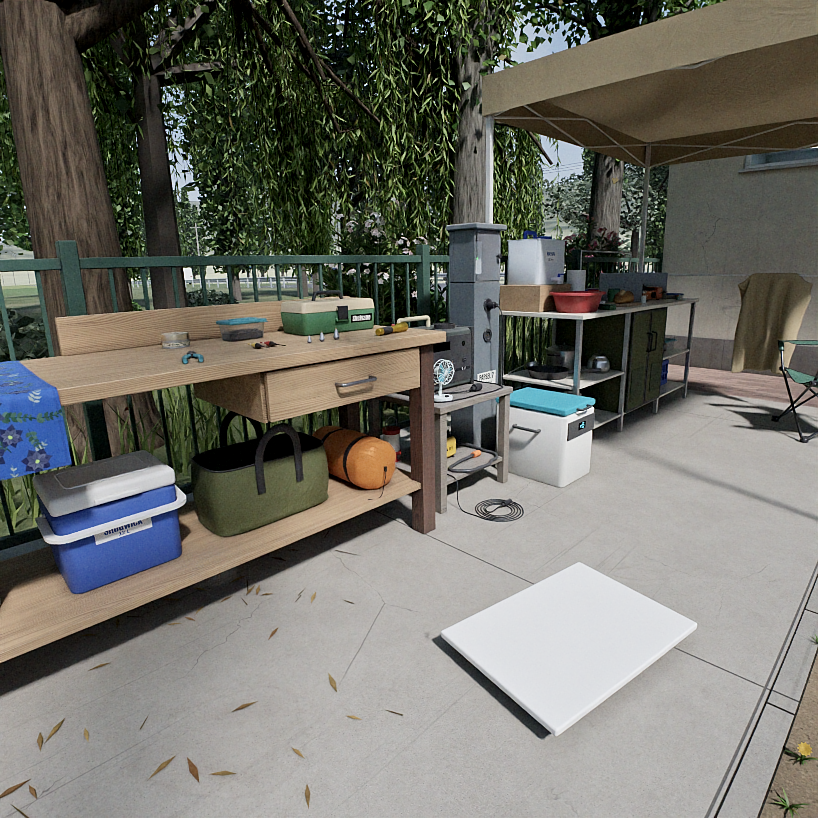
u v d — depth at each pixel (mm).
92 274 3007
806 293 3597
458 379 2515
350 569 1882
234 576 1848
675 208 5283
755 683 1292
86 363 1434
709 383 4682
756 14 1824
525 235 2936
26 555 1565
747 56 3024
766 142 3612
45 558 1548
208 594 1743
